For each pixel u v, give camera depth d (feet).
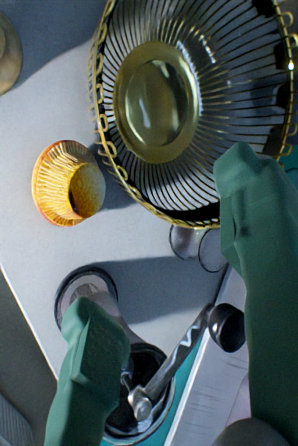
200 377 1.733
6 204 1.276
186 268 1.666
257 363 0.217
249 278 0.278
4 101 1.222
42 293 1.383
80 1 1.280
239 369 1.841
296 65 1.433
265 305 0.242
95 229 1.438
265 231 0.294
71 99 1.320
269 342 0.221
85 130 1.360
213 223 1.188
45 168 1.168
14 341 4.293
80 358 0.434
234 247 0.317
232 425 0.194
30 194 1.307
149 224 1.544
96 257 1.459
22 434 4.117
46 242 1.360
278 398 0.191
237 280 1.742
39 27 1.234
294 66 1.443
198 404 1.754
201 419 1.778
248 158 0.368
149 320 1.620
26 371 4.415
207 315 0.883
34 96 1.262
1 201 1.267
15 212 1.294
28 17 1.214
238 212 0.340
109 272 1.495
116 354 0.494
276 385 0.197
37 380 4.496
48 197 1.176
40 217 1.335
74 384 0.417
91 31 1.314
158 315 1.637
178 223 1.090
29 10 1.212
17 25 1.203
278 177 0.342
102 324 0.506
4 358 4.270
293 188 0.378
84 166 1.142
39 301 1.383
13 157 1.263
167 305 1.651
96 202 1.203
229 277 1.719
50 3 1.237
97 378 0.432
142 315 1.599
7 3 1.178
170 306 1.659
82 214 1.166
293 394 0.185
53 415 0.406
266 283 0.257
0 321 4.184
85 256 1.437
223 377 1.800
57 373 1.462
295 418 0.176
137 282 1.562
